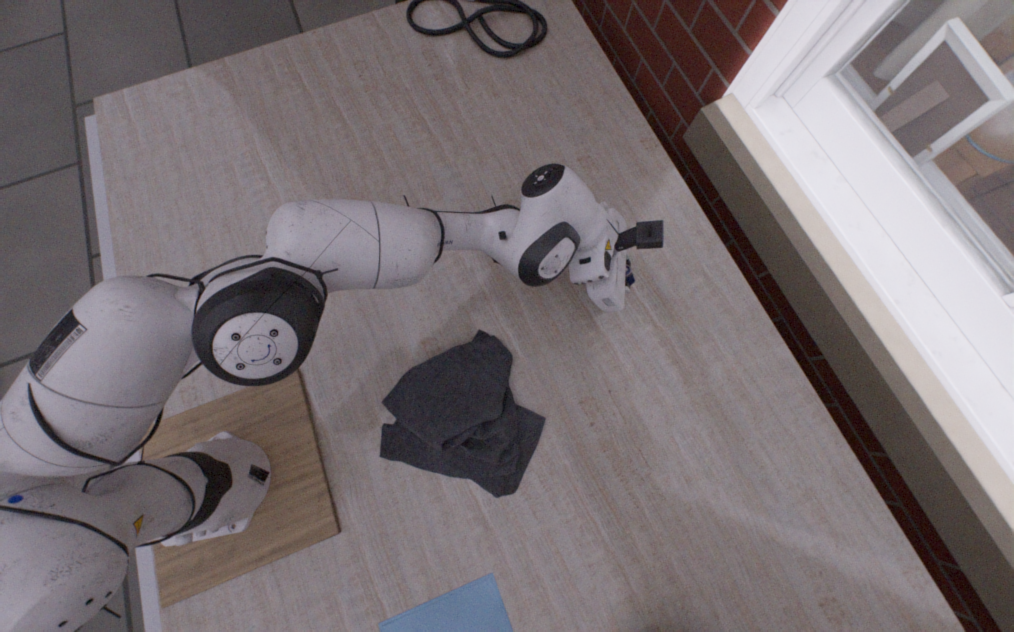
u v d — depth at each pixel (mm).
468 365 718
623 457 705
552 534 673
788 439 707
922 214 651
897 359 673
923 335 660
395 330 781
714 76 832
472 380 714
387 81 957
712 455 702
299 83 961
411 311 791
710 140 846
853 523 667
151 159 909
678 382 739
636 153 883
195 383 760
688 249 815
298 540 670
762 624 630
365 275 429
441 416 669
